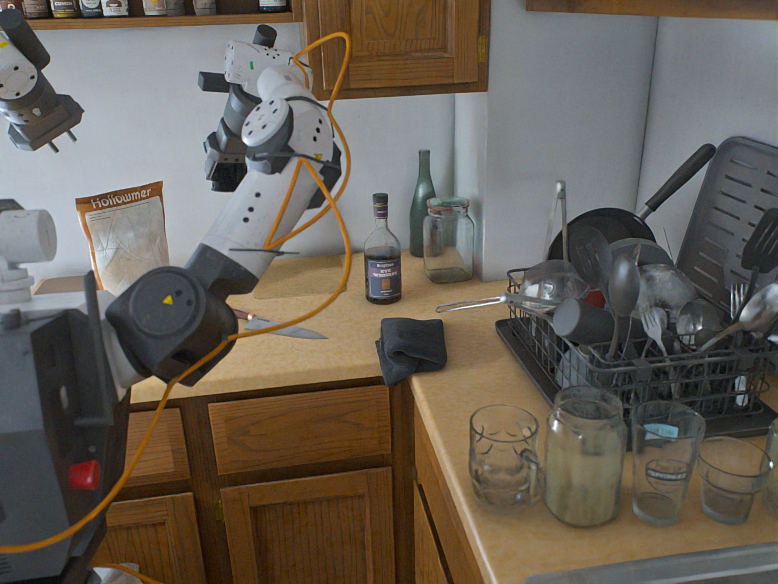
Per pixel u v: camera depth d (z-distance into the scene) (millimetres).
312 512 1510
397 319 1481
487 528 942
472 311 1579
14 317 724
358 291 1707
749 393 1105
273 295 1692
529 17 1515
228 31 1698
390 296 1617
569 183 1676
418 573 1501
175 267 834
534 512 968
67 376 796
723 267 1340
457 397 1246
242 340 1482
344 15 1420
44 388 728
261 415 1392
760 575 870
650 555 891
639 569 867
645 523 943
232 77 1124
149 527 1457
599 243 1106
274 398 1388
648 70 1602
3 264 869
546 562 884
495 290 1686
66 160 1752
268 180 899
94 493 850
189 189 1826
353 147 1852
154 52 1690
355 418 1429
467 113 1734
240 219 887
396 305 1623
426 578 1442
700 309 1212
